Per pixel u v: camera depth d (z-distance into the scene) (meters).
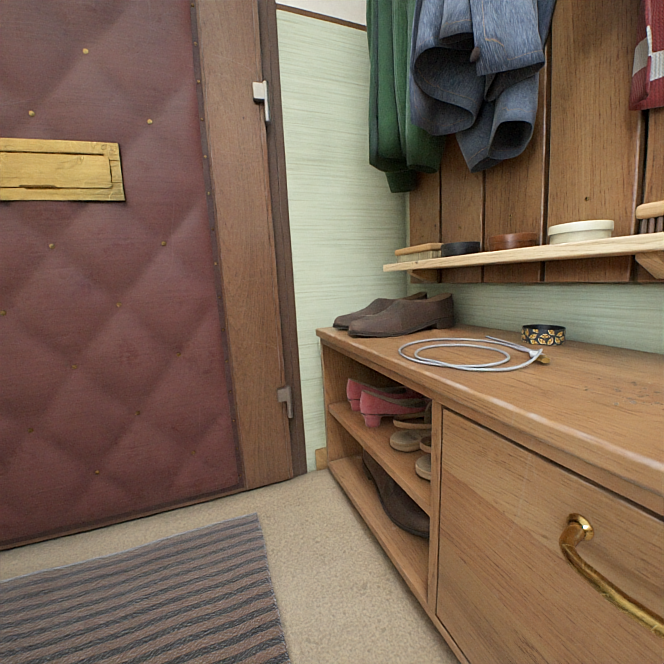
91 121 0.594
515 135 0.502
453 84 0.505
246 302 0.772
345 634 0.482
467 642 0.378
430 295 0.857
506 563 0.310
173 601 0.542
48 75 0.561
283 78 0.744
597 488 0.223
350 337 0.648
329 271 0.860
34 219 0.588
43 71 0.556
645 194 0.380
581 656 0.240
